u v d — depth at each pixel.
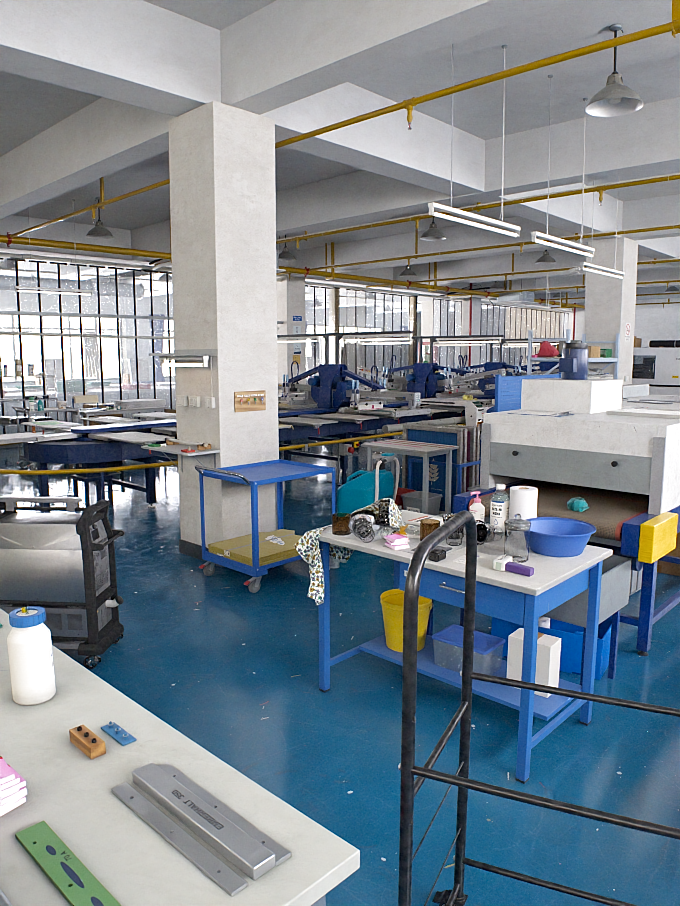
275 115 5.422
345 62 4.242
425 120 6.803
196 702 3.258
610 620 3.775
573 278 19.169
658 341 14.631
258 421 5.493
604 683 3.421
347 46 4.147
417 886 2.088
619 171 6.724
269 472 5.165
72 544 3.528
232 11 4.679
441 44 3.979
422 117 6.764
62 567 3.543
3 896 0.936
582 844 2.261
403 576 2.923
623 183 6.973
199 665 3.657
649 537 3.265
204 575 5.182
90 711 1.512
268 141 5.275
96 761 1.319
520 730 2.594
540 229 11.552
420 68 5.673
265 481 4.717
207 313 5.177
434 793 2.560
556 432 3.876
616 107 5.076
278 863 1.045
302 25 4.387
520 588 2.475
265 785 2.613
